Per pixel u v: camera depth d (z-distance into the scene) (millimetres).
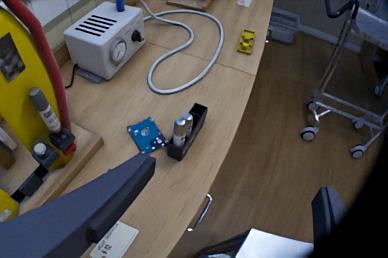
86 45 705
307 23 2131
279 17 2323
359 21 823
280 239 353
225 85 696
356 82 1546
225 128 584
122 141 596
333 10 1833
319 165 1123
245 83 690
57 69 425
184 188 477
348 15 899
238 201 1116
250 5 1040
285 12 2182
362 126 1156
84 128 638
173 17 1012
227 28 916
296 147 1287
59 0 771
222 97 664
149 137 589
